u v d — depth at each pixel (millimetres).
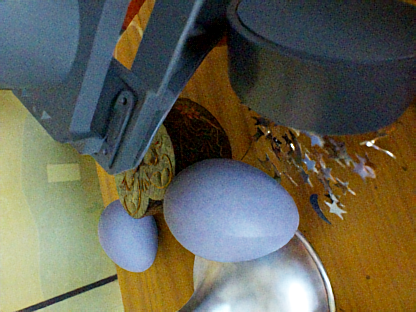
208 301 173
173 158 194
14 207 1032
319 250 180
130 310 386
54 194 1127
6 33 95
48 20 104
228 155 225
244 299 172
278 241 153
